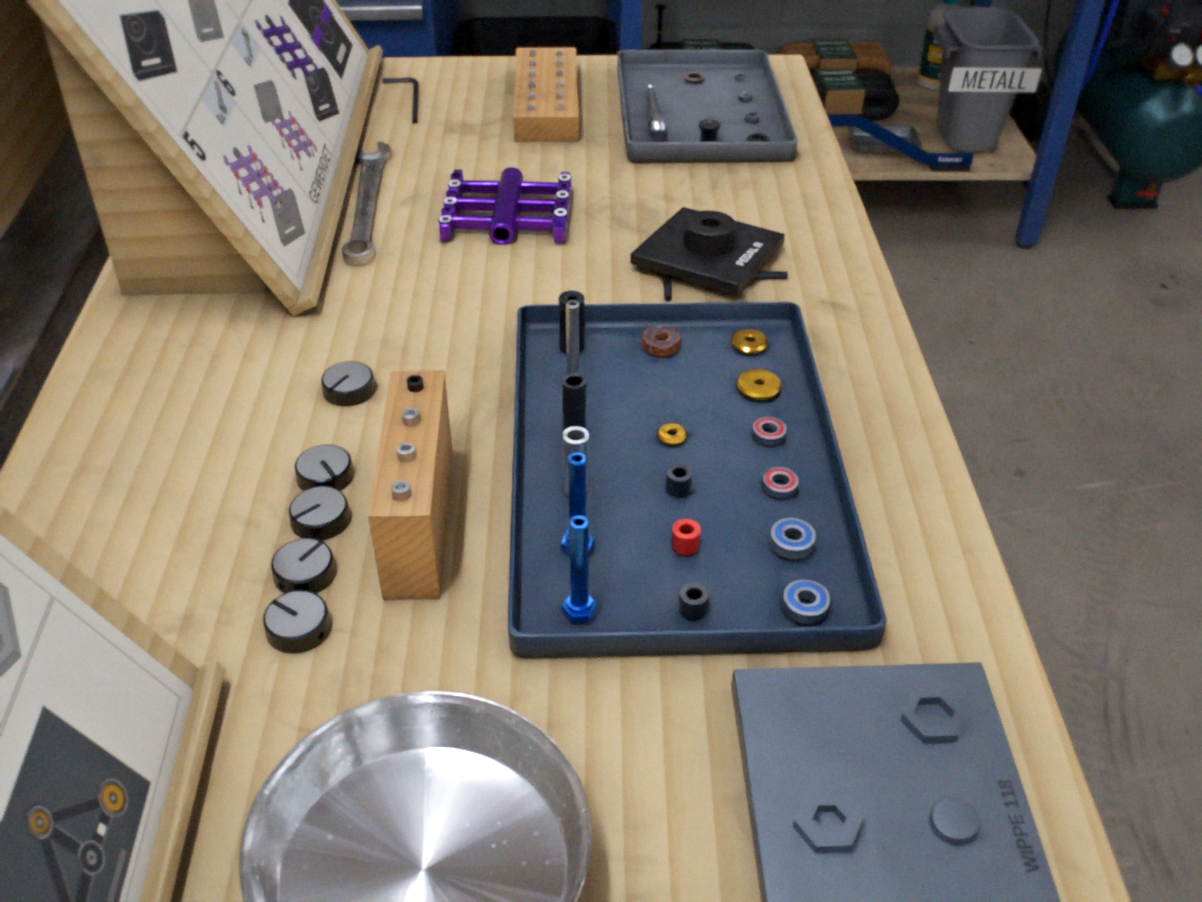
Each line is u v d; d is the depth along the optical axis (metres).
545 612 0.644
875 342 0.836
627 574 0.665
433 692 0.555
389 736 0.560
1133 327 2.395
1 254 0.917
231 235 0.805
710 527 0.693
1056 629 1.796
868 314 0.862
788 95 1.136
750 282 0.892
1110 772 1.605
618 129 1.078
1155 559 1.907
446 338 0.835
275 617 0.627
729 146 1.020
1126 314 2.429
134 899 0.503
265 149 0.888
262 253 0.826
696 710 0.600
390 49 2.259
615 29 2.688
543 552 0.677
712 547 0.681
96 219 0.956
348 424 0.765
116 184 0.813
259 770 0.570
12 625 0.500
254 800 0.511
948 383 2.250
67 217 0.959
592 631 0.634
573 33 2.755
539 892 0.512
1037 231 2.580
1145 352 2.331
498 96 1.129
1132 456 2.097
